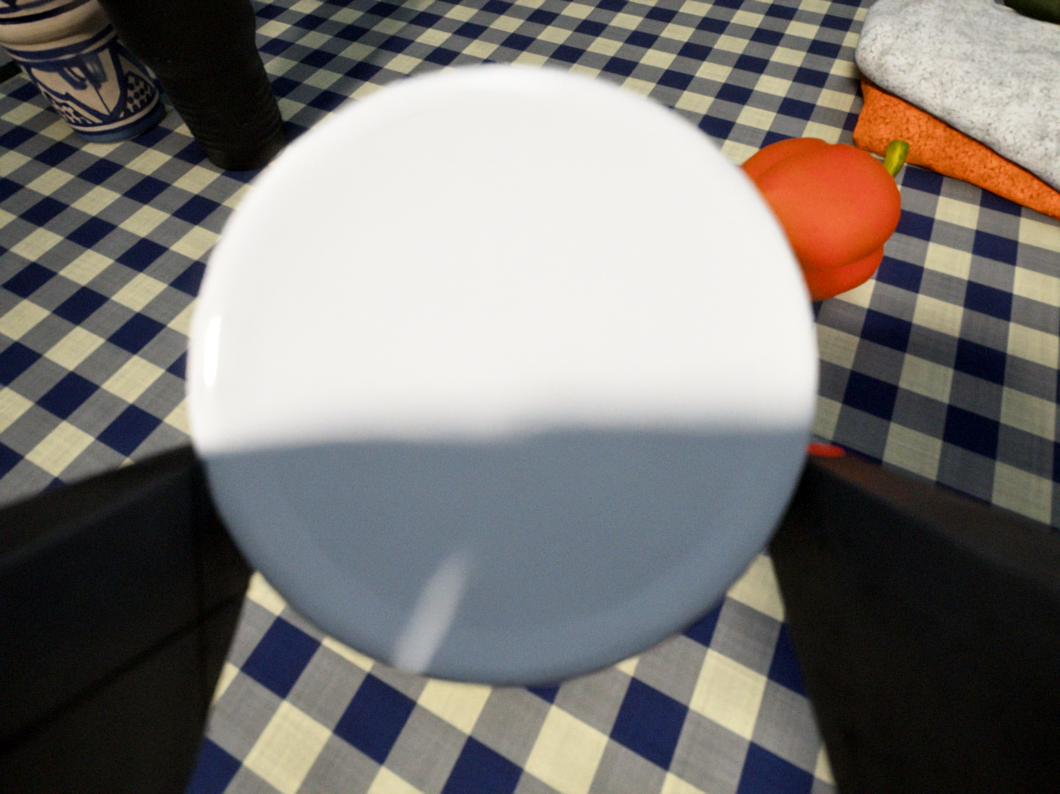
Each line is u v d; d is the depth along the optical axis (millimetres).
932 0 327
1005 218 334
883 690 64
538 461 78
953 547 55
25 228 354
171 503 67
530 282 75
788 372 79
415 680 212
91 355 299
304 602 78
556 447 78
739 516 82
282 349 73
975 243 324
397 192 71
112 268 333
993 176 333
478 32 467
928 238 327
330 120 69
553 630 83
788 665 212
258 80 346
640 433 79
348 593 79
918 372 279
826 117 392
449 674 81
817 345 289
